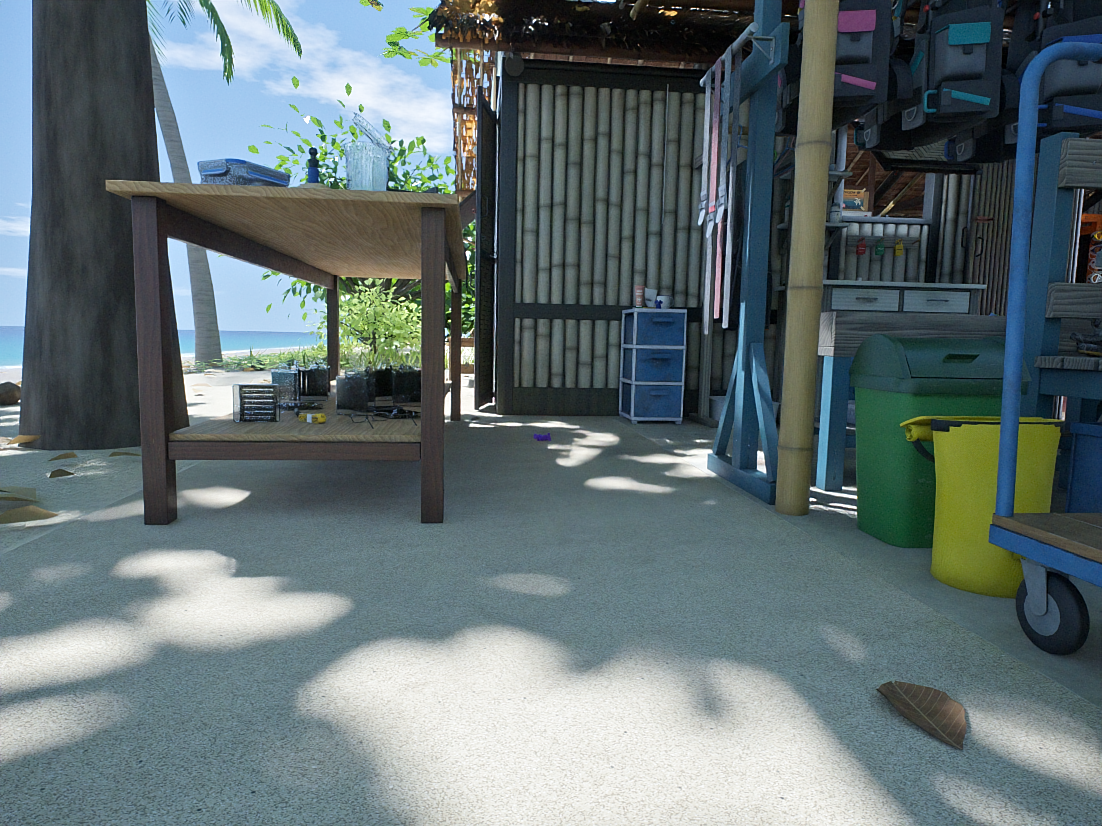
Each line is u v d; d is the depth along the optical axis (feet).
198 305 36.666
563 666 3.340
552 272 13.742
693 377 14.207
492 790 2.418
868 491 5.710
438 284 5.605
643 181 13.692
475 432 11.334
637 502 6.721
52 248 9.155
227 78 39.592
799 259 6.135
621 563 4.888
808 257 6.098
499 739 2.724
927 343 5.379
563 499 6.780
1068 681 3.289
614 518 6.106
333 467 8.141
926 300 12.345
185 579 4.394
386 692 3.063
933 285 12.242
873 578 4.687
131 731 2.725
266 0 42.275
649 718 2.898
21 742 2.638
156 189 5.182
